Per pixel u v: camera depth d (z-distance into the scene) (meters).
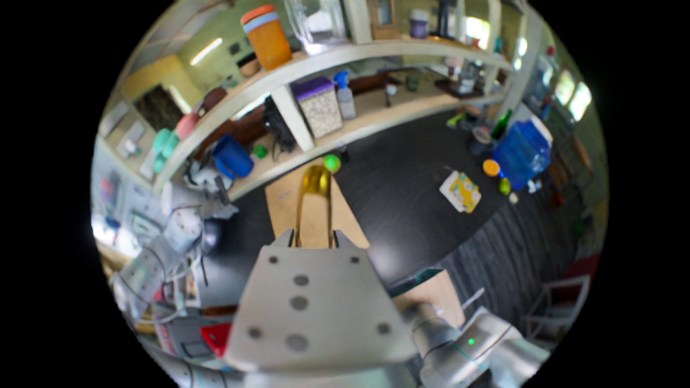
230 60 2.264
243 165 0.556
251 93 0.310
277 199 0.569
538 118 0.724
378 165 0.570
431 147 0.573
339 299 0.058
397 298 0.477
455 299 0.415
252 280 0.057
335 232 0.158
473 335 0.119
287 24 2.156
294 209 0.535
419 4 1.215
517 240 0.860
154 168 0.237
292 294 0.056
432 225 0.433
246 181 0.592
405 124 0.658
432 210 0.455
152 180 0.250
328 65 0.339
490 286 0.772
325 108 0.518
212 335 0.482
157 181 0.261
